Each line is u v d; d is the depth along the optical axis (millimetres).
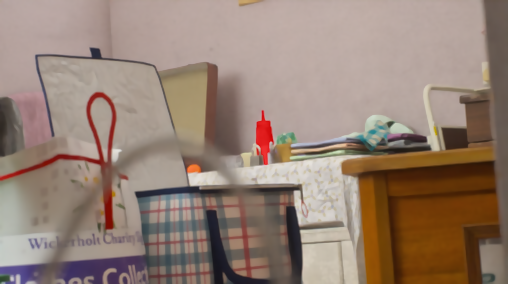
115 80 2649
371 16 4693
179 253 2212
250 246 2321
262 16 5051
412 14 4571
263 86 5040
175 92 5095
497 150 795
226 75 5175
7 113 2539
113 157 2322
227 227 2273
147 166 2618
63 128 2472
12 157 1918
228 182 279
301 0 4918
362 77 4715
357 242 3652
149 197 2266
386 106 4639
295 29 4935
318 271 3721
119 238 2043
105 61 2651
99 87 2601
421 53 4541
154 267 2239
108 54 5619
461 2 4434
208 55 5245
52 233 1960
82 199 305
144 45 5502
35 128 5124
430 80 4514
